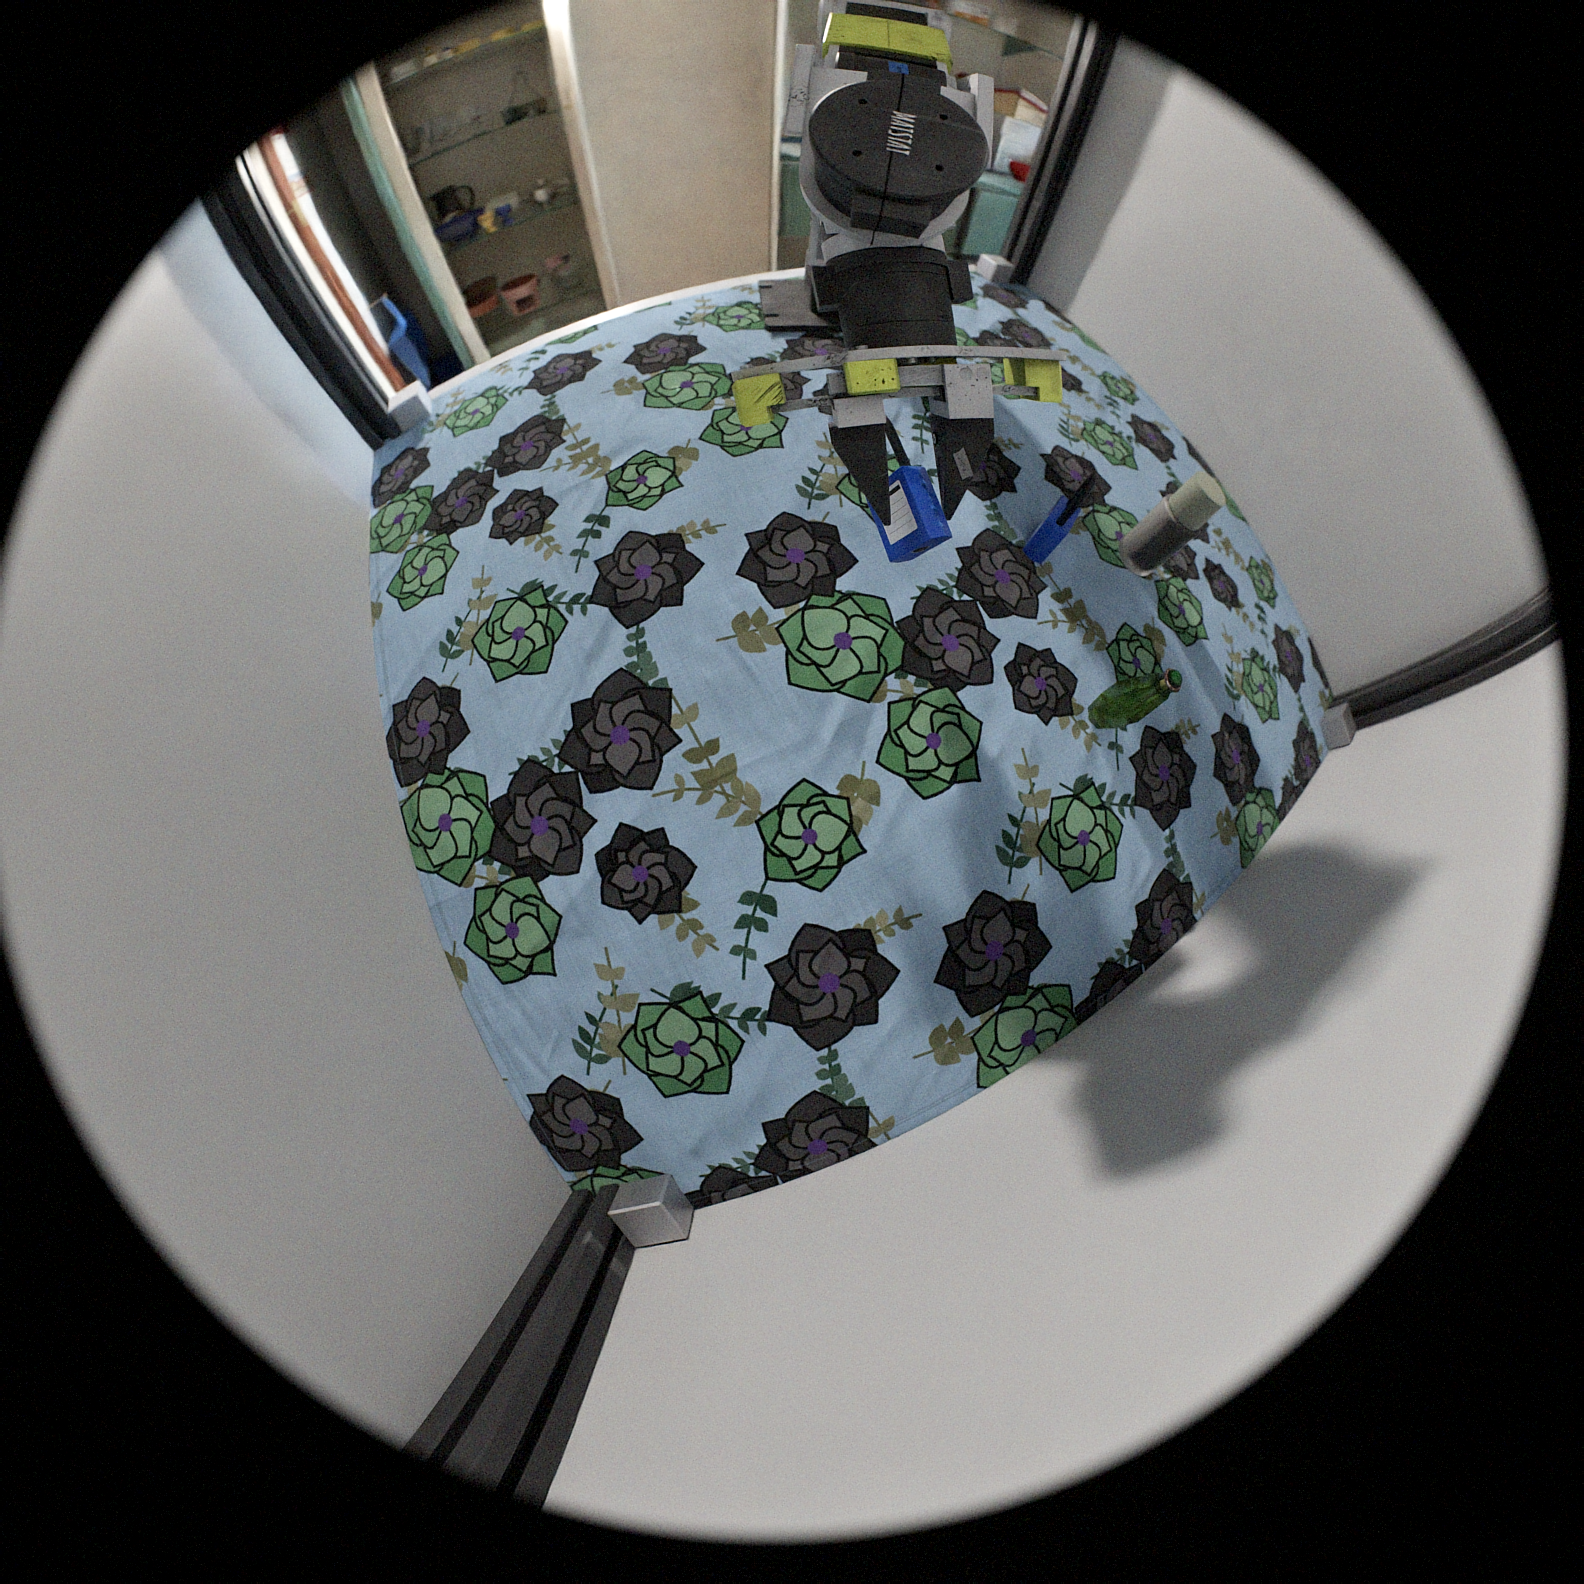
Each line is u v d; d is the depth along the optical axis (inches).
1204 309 9.77
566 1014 10.44
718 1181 9.54
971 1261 4.84
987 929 11.08
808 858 11.40
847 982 10.80
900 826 11.59
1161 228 8.09
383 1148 5.09
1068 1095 8.10
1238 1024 6.24
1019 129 22.31
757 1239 7.49
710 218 34.56
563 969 10.69
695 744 11.91
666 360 14.99
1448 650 5.12
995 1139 8.02
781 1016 10.60
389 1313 2.09
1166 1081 6.44
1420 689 7.08
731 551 13.05
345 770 9.46
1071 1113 7.46
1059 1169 6.07
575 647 12.39
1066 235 13.00
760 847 11.43
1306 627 13.59
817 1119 10.01
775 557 13.03
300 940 6.03
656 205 30.57
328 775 8.73
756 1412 2.36
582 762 11.76
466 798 11.49
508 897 11.00
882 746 11.99
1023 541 13.45
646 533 13.16
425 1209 4.86
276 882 5.99
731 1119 9.98
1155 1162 4.70
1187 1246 2.53
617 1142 9.71
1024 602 12.97
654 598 12.71
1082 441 14.76
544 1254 6.23
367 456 13.66
